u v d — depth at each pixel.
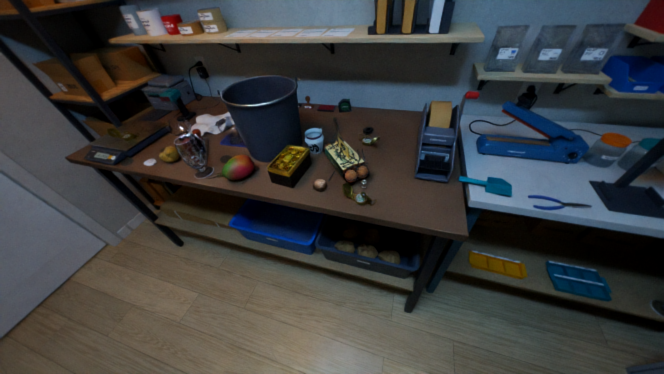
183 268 1.641
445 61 1.041
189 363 1.235
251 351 1.254
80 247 1.670
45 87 1.320
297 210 1.480
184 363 1.236
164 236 1.857
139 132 1.159
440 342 1.225
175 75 1.435
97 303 1.502
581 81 0.826
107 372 1.231
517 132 1.015
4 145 1.242
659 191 0.731
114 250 1.793
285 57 1.244
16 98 1.256
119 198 1.799
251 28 1.161
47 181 1.415
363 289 1.450
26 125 1.303
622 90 0.801
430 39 0.805
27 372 1.256
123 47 1.434
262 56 1.278
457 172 0.858
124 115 1.671
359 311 1.361
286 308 1.400
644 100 0.933
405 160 0.929
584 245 1.207
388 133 1.081
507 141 0.882
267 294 1.469
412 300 1.187
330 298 1.425
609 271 1.105
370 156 0.964
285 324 1.338
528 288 1.075
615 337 1.189
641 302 1.003
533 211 0.718
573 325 1.239
